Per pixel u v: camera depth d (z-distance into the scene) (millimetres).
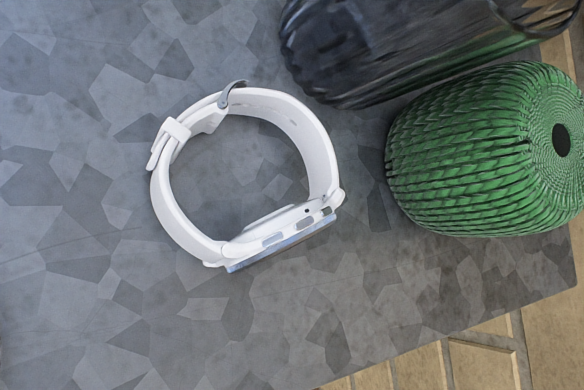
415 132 213
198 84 194
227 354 190
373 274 230
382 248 234
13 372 154
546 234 301
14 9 163
